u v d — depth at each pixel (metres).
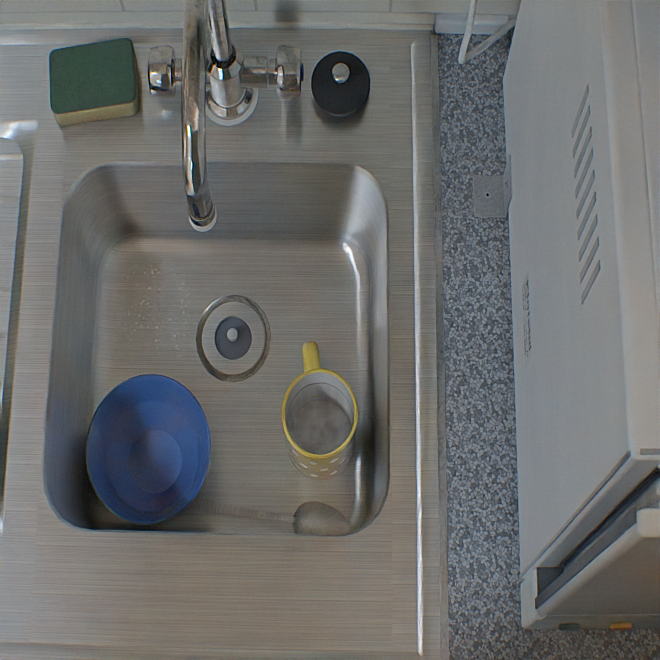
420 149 1.212
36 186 1.208
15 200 1.209
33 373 1.152
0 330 1.171
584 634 1.075
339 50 1.249
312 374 1.206
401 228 1.192
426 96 1.229
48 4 1.221
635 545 0.688
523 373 1.072
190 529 1.253
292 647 1.078
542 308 0.975
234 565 1.099
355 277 1.332
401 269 1.180
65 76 1.207
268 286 1.331
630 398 0.683
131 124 1.226
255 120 1.227
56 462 1.163
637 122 0.731
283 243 1.341
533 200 1.023
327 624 1.083
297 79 1.177
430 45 1.247
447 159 1.209
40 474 1.124
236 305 1.324
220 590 1.093
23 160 1.223
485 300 1.166
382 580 1.094
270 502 1.263
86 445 1.220
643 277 0.702
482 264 1.177
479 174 1.204
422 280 1.172
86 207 1.251
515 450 1.124
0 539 1.106
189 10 0.935
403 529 1.107
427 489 1.114
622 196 0.717
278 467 1.273
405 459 1.126
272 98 1.234
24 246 1.190
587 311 0.796
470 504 1.110
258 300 1.327
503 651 1.071
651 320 0.694
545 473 0.952
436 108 1.224
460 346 1.153
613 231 0.721
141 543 1.105
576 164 0.832
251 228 1.328
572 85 0.849
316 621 1.084
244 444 1.281
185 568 1.098
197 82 0.924
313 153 1.216
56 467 1.163
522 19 1.084
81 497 1.245
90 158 1.216
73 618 1.086
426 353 1.151
